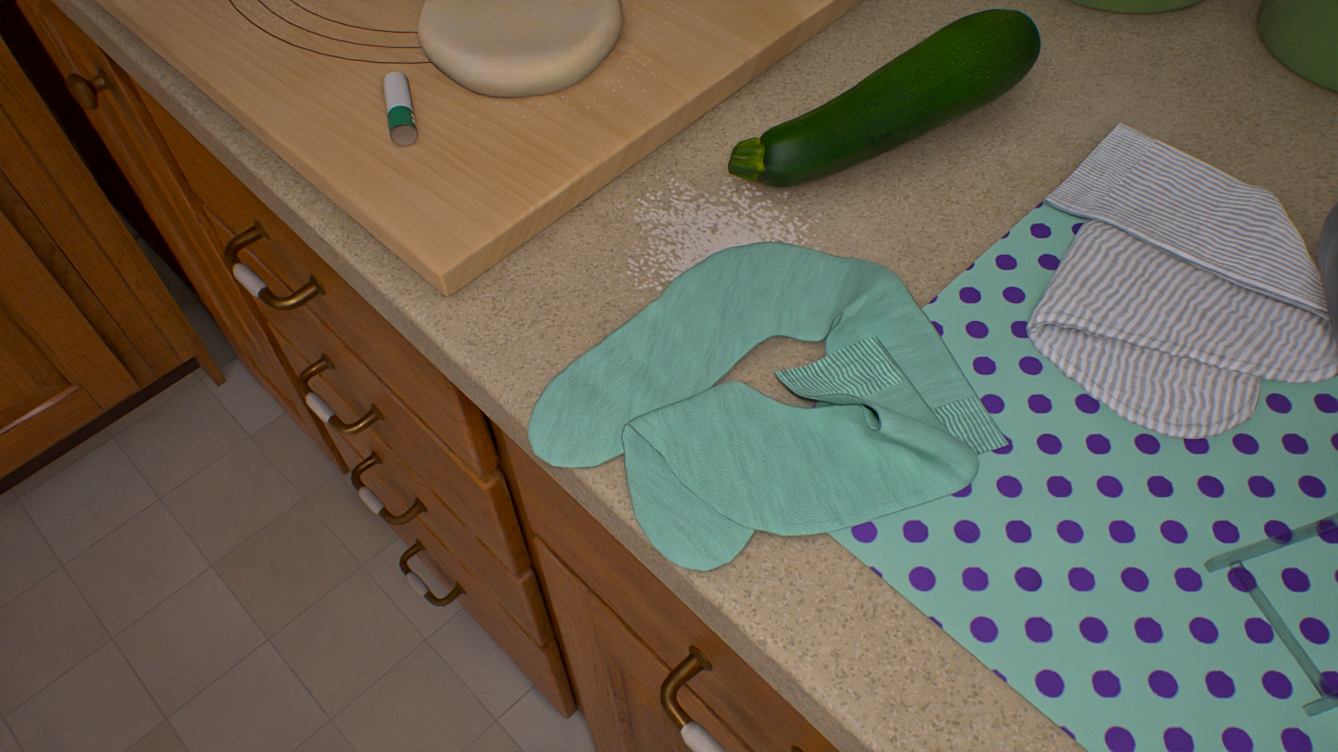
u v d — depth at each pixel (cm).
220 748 129.5
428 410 70.6
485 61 57.8
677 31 62.7
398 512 116.9
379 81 60.5
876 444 46.7
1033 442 47.3
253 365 140.6
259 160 59.7
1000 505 45.4
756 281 52.6
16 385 132.0
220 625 139.1
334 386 95.7
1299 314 50.6
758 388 49.5
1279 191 56.4
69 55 98.8
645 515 45.4
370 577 142.7
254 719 131.6
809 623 42.6
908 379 49.1
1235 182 56.2
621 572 58.0
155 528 147.9
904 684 41.0
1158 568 43.5
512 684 133.5
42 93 150.5
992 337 50.8
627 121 58.0
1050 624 42.2
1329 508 45.0
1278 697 40.2
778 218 56.1
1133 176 56.6
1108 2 65.4
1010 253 54.0
